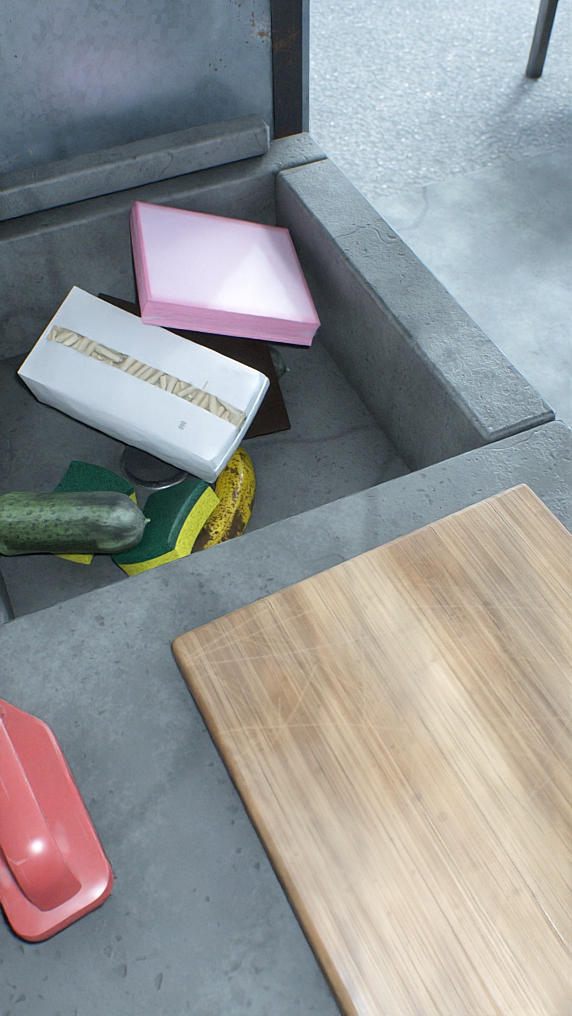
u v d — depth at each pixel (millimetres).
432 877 423
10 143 831
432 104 2601
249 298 780
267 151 896
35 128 830
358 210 828
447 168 2383
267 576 571
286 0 836
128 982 424
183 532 698
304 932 425
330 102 2619
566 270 2096
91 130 855
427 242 2175
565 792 447
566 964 398
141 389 731
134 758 495
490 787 450
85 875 419
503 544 545
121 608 557
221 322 764
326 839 435
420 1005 389
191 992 421
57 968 429
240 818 473
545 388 1847
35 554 754
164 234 808
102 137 865
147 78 840
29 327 894
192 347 747
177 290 753
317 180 861
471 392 673
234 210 892
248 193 883
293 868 426
